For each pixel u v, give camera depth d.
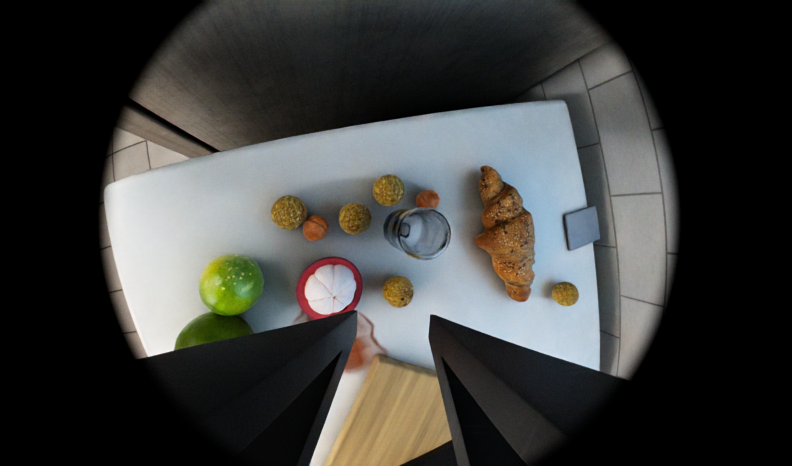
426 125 0.282
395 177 0.250
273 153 0.248
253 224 0.245
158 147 0.937
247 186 0.243
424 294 0.285
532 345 0.320
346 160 0.264
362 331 0.270
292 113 0.386
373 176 0.270
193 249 0.233
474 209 0.296
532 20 0.257
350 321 0.085
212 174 0.236
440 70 0.354
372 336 0.272
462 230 0.293
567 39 0.308
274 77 0.274
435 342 0.084
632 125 0.350
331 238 0.262
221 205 0.238
